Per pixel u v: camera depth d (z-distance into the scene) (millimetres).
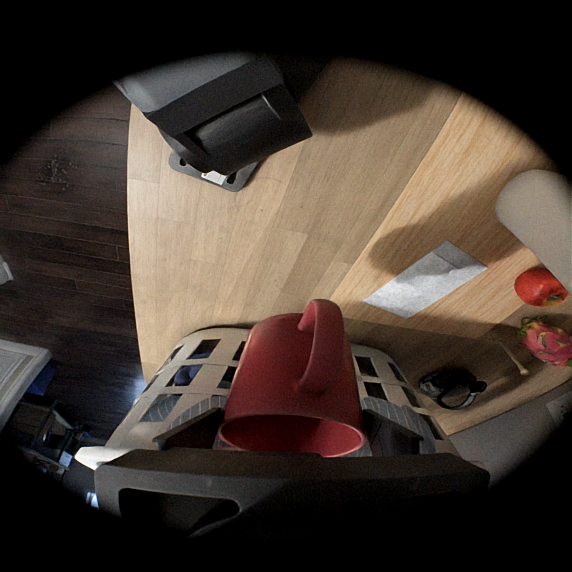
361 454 282
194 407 297
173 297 407
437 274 345
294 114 120
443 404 567
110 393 2987
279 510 58
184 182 275
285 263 354
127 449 227
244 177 261
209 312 431
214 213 302
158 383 352
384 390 388
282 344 173
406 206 289
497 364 546
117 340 2137
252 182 274
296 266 357
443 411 725
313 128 233
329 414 129
